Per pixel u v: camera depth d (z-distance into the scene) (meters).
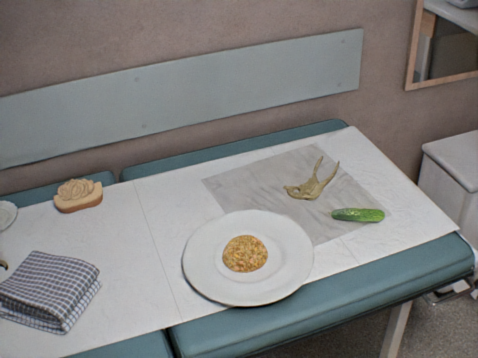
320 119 1.622
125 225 1.216
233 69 1.399
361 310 1.037
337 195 1.278
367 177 1.333
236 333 0.966
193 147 1.510
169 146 1.478
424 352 1.692
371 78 1.603
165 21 1.266
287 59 1.442
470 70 1.717
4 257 1.137
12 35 1.145
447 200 1.692
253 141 1.487
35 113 1.262
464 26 1.597
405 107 1.726
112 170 1.454
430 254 1.108
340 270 1.081
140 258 1.128
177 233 1.189
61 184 1.353
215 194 1.297
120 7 1.205
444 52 1.629
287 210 1.240
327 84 1.540
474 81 1.779
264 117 1.541
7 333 0.967
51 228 1.214
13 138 1.276
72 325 0.961
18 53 1.174
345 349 1.723
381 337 1.754
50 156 1.344
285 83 1.485
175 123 1.429
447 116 1.828
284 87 1.491
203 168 1.388
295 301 1.022
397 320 1.213
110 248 1.155
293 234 1.147
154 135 1.440
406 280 1.060
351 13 1.443
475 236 1.725
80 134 1.342
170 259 1.124
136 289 1.057
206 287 1.037
